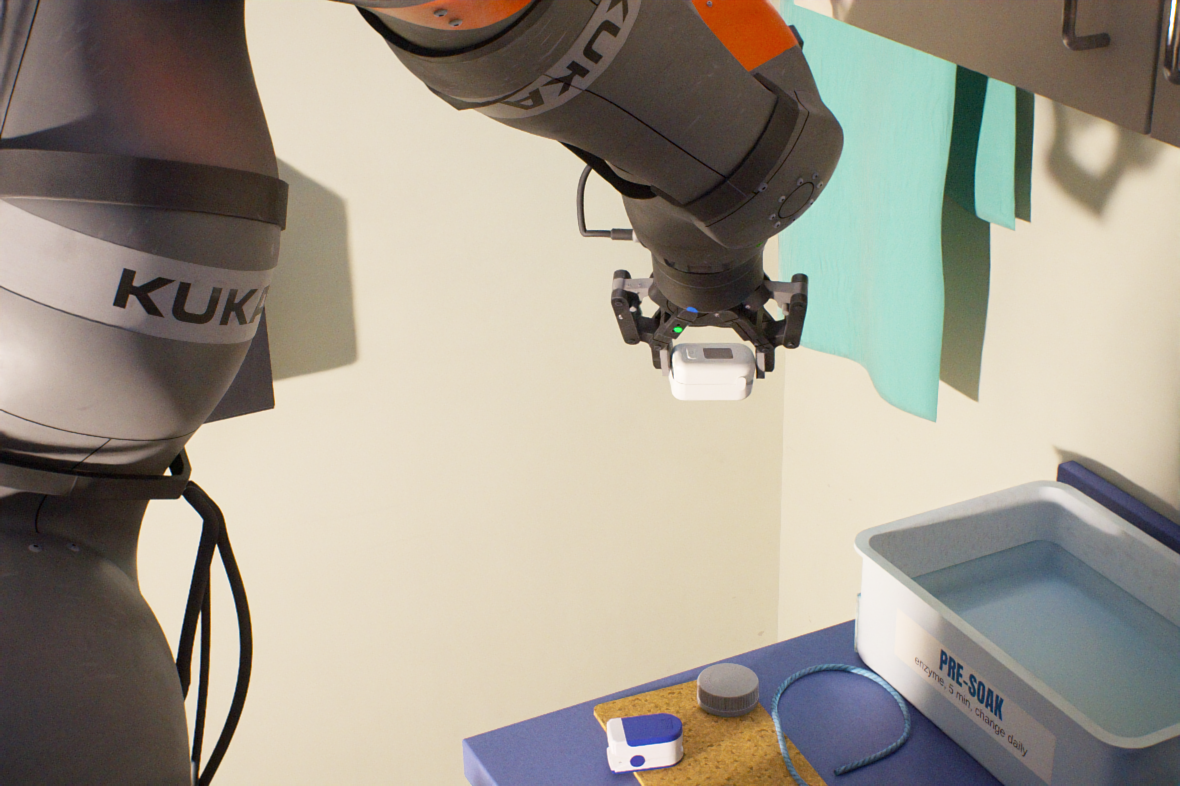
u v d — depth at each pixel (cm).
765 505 217.1
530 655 209.6
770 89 98.4
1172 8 93.2
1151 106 101.1
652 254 119.0
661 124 93.7
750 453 212.9
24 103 72.4
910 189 164.1
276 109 170.5
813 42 174.0
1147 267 150.7
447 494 195.9
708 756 141.5
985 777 138.7
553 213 188.5
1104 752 125.0
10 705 73.1
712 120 94.8
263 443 183.4
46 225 71.3
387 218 180.1
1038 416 168.6
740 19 101.4
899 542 151.9
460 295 187.2
